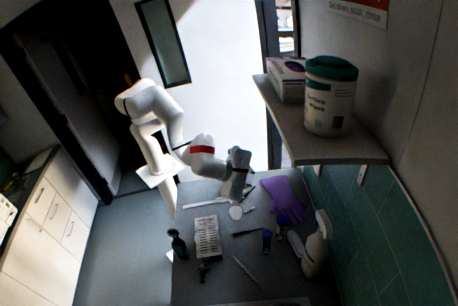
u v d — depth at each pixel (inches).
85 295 86.85
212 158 28.93
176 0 30.73
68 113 68.09
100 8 90.35
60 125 67.40
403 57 7.82
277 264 34.64
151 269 84.32
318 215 24.37
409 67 7.89
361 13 8.38
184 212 42.49
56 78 58.29
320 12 13.30
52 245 72.86
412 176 12.55
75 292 87.88
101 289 86.09
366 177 18.85
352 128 16.33
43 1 25.61
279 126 17.94
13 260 56.99
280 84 18.30
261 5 31.59
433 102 7.64
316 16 14.47
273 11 32.71
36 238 65.71
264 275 34.43
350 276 26.84
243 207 40.10
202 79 51.89
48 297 70.26
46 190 69.15
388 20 6.64
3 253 52.90
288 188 38.89
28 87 49.86
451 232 10.02
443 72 5.57
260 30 38.37
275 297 32.83
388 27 7.13
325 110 14.09
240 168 32.32
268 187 39.96
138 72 52.89
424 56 6.09
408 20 5.21
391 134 13.30
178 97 57.18
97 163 89.32
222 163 29.85
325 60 11.09
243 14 33.72
